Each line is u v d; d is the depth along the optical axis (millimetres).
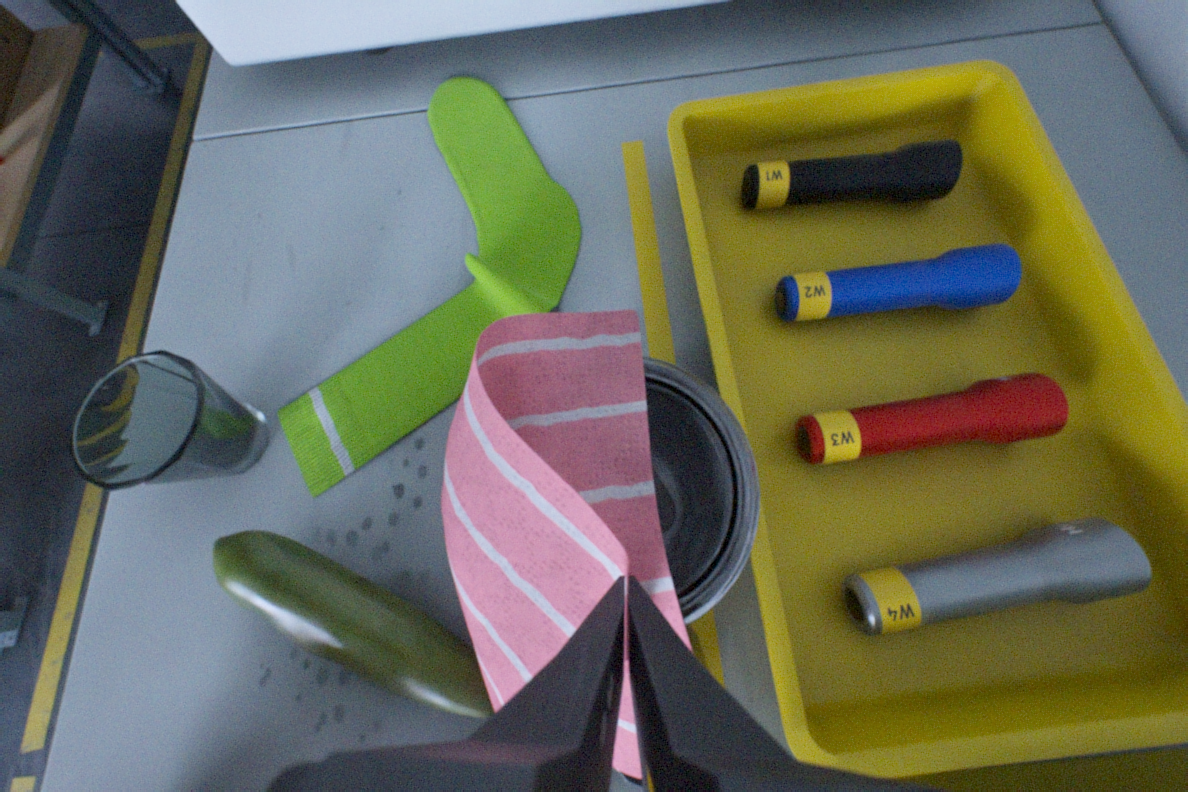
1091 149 298
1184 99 306
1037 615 217
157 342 293
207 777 219
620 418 143
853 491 238
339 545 249
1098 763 202
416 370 275
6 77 1228
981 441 243
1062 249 245
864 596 203
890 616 198
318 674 230
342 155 331
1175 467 207
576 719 65
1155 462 214
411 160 326
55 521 1083
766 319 270
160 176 1388
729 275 280
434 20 312
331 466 260
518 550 133
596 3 312
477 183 314
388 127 337
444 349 278
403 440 264
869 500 237
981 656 213
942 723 186
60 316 1256
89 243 1326
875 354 260
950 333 261
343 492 257
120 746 225
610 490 132
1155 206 283
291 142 338
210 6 291
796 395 256
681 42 347
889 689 210
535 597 134
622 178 312
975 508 233
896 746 176
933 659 214
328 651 203
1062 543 201
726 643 224
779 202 279
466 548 143
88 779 222
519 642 141
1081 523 208
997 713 188
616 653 90
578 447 140
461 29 319
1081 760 203
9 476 1124
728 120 282
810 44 339
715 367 225
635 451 135
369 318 290
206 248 313
